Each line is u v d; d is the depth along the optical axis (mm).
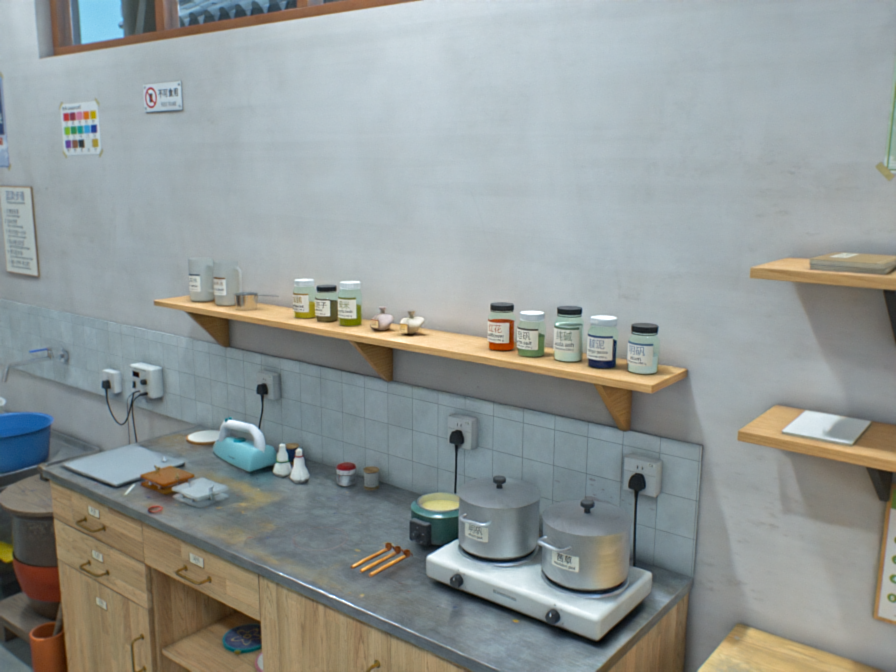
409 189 2435
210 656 2531
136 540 2503
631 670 1841
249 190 2870
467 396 2413
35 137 3704
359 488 2620
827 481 1832
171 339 3274
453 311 2402
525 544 1973
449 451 2479
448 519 2196
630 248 2037
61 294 3768
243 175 2877
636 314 2053
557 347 2048
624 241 2044
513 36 2148
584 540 1794
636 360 1921
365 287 2601
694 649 2091
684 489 2035
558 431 2234
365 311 2617
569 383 2200
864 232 1713
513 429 2324
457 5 2238
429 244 2419
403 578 2043
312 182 2676
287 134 2714
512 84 2171
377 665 1915
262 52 2729
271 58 2707
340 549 2197
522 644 1761
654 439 2064
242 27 2866
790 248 1807
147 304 3355
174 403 3327
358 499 2532
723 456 1970
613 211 2050
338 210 2623
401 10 2356
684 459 2023
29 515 3019
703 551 2037
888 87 1647
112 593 2644
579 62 2046
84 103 3420
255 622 2724
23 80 3696
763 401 1893
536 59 2117
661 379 1886
